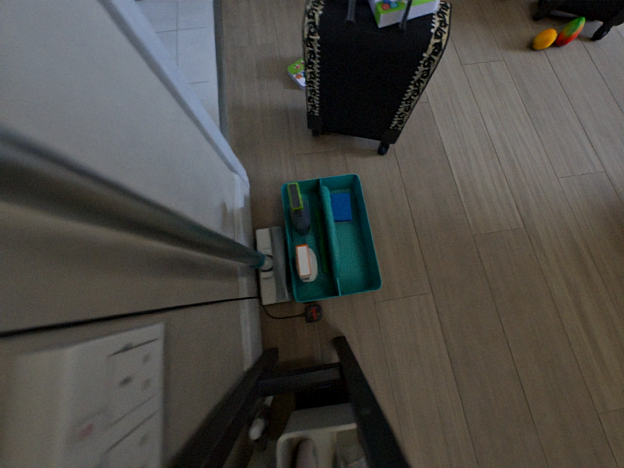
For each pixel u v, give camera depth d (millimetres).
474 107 836
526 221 729
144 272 258
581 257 701
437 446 578
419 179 762
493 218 730
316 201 736
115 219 141
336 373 424
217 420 299
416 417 593
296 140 794
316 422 355
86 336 185
